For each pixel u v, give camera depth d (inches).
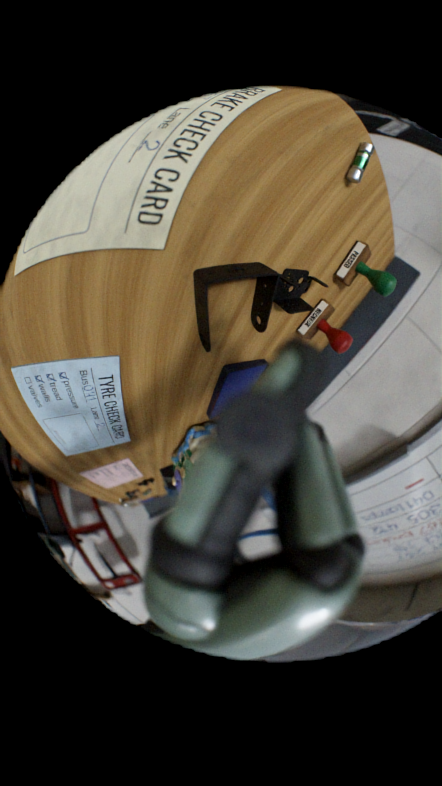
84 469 4.22
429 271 8.62
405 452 10.58
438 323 9.28
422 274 9.17
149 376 4.85
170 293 3.45
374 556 12.71
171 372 5.54
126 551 25.96
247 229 3.31
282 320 7.83
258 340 7.86
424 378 10.83
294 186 2.64
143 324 3.48
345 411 16.16
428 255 8.15
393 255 9.38
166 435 8.50
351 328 13.60
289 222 3.72
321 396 17.72
